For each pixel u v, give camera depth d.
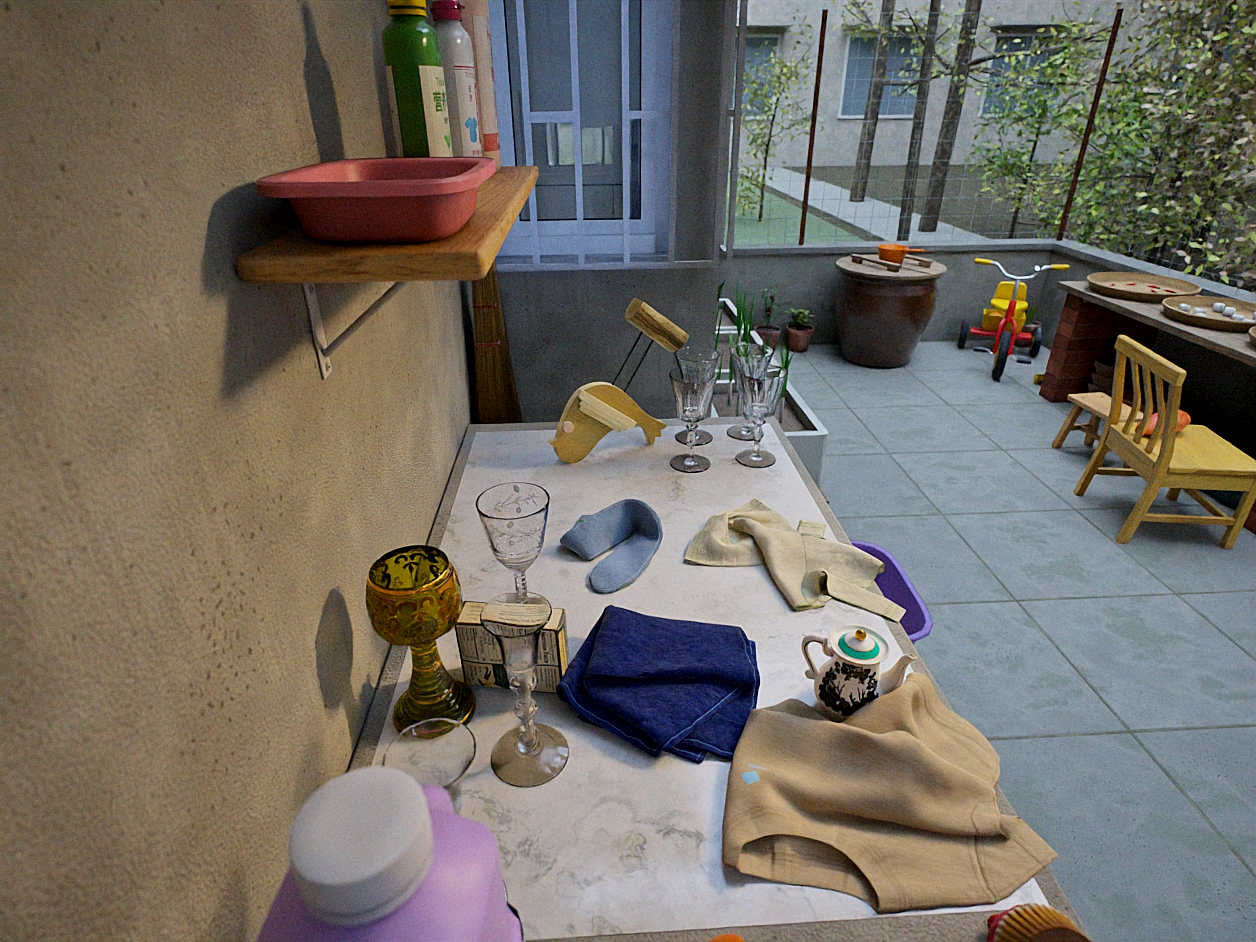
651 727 0.671
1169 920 1.310
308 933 0.287
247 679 0.484
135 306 0.377
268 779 0.510
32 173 0.310
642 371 1.738
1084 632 2.014
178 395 0.414
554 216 3.029
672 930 0.531
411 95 0.645
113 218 0.362
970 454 3.019
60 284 0.324
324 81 0.667
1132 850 1.432
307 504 0.595
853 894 0.552
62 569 0.320
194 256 0.436
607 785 0.643
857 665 0.668
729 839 0.580
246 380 0.497
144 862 0.370
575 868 0.574
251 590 0.494
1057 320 4.175
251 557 0.496
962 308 4.328
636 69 1.822
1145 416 2.379
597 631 0.790
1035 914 0.476
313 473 0.610
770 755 0.652
